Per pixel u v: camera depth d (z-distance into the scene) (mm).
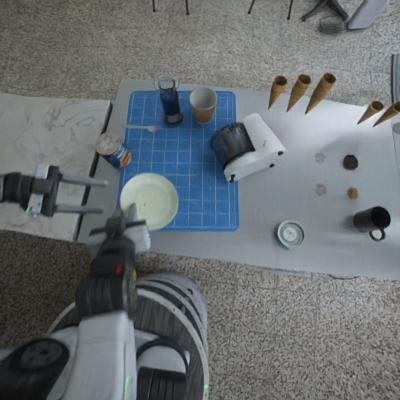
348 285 1575
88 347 252
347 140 888
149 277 1184
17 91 2057
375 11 2130
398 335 1492
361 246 775
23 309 1542
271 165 825
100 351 249
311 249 775
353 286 1572
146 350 622
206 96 859
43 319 1523
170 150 877
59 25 2279
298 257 768
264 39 2207
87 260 1637
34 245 1665
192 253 773
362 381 1425
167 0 2381
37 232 795
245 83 2049
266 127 753
